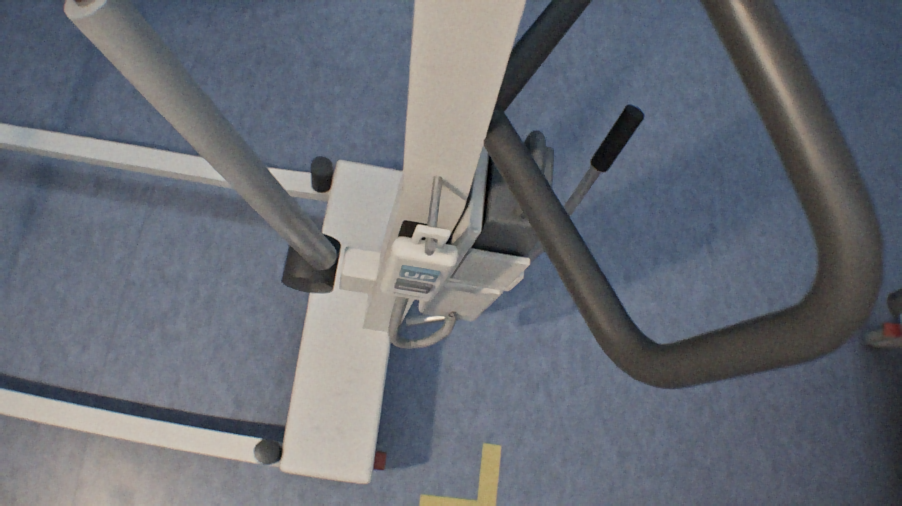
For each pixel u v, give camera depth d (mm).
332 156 1479
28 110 1376
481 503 1281
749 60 231
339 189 1223
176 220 1360
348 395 1099
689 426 1420
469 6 344
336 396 1094
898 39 2058
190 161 1284
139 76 462
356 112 1529
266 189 662
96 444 1178
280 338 1320
